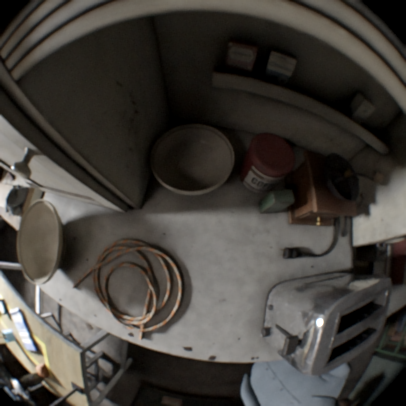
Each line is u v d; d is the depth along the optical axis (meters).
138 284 0.328
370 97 0.152
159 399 0.610
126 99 0.210
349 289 0.146
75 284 0.316
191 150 0.408
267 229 0.357
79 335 0.922
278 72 0.203
